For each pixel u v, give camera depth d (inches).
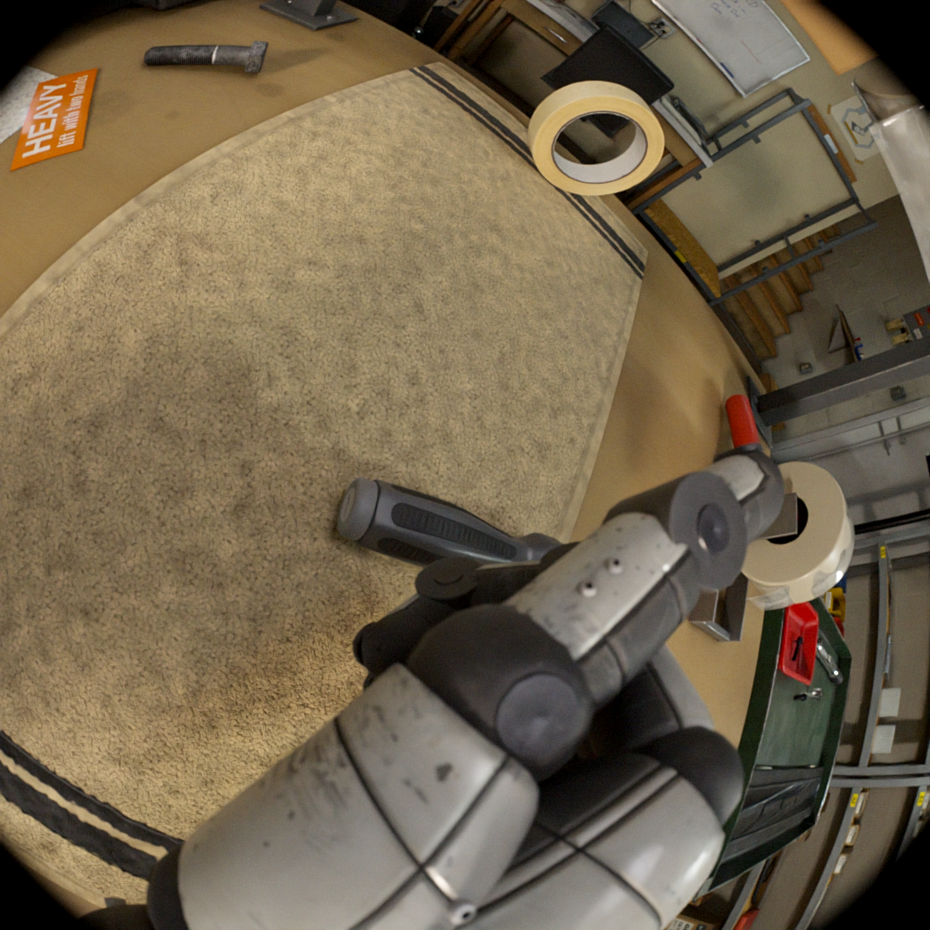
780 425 107.09
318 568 6.28
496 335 9.29
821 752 24.37
